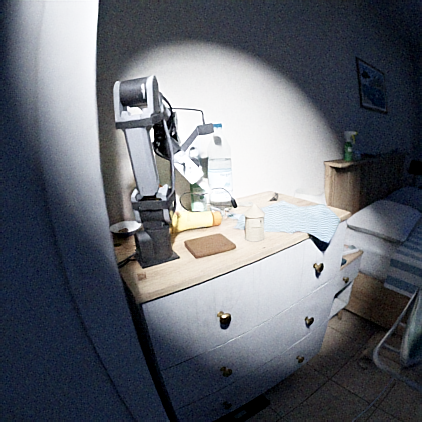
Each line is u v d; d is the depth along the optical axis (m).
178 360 0.631
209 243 0.708
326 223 0.824
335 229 0.822
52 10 0.198
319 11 1.234
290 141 1.295
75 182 0.277
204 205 0.977
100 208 0.300
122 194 0.910
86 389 0.340
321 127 1.415
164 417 0.446
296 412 0.893
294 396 0.991
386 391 0.848
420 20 1.572
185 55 0.901
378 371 0.994
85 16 0.224
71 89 0.247
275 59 1.132
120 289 0.336
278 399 0.990
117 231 0.848
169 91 0.909
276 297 0.784
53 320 0.296
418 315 0.268
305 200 1.090
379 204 1.634
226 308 0.675
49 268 0.284
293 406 0.932
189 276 0.589
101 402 0.361
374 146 1.870
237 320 0.712
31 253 0.268
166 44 0.849
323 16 1.261
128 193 0.921
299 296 0.859
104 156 0.844
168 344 0.600
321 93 1.363
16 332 0.265
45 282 0.283
